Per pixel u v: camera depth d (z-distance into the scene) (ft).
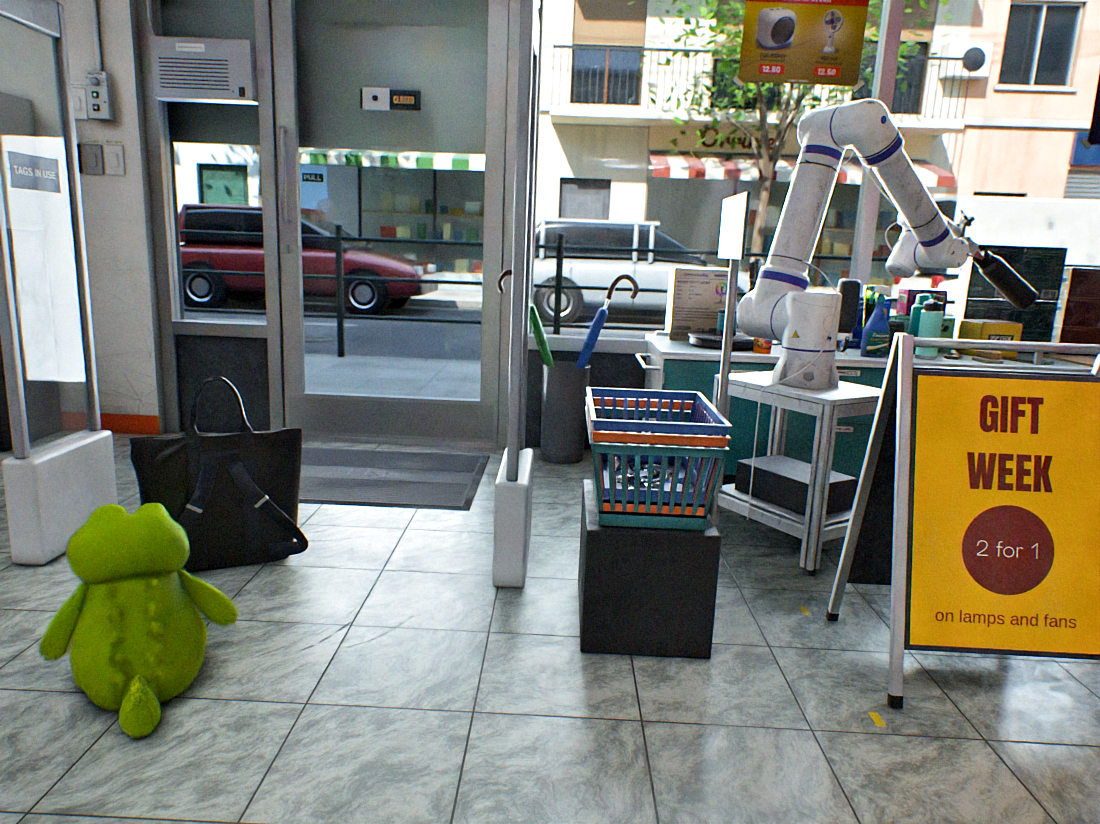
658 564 5.792
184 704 5.128
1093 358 10.632
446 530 8.412
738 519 9.132
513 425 6.746
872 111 7.617
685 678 5.672
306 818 4.164
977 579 5.395
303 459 10.816
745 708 5.328
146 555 4.857
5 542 7.648
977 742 5.061
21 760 4.539
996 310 10.840
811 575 7.579
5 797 4.242
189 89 10.888
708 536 5.739
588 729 5.024
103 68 10.833
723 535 8.591
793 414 9.757
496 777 4.538
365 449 11.554
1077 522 5.393
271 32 10.922
